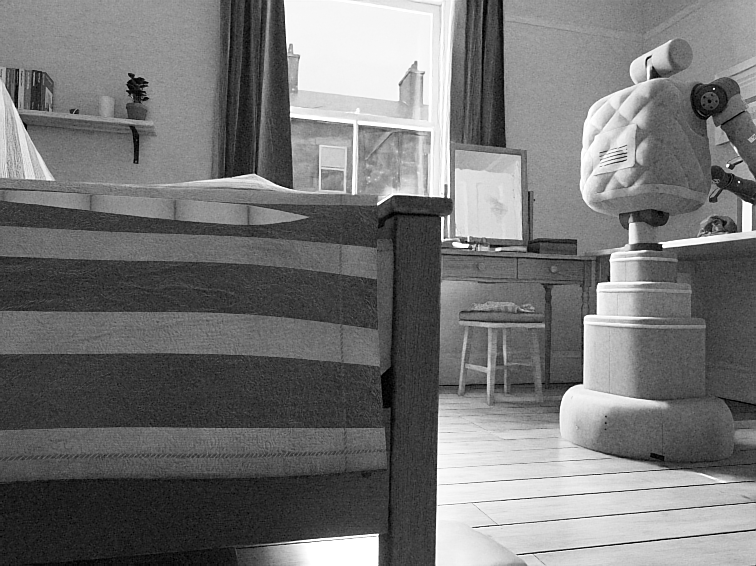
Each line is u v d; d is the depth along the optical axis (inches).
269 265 23.42
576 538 47.69
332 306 23.33
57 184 23.33
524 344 139.75
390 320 27.49
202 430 19.02
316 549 44.54
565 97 144.37
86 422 18.17
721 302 124.54
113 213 23.03
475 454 73.48
